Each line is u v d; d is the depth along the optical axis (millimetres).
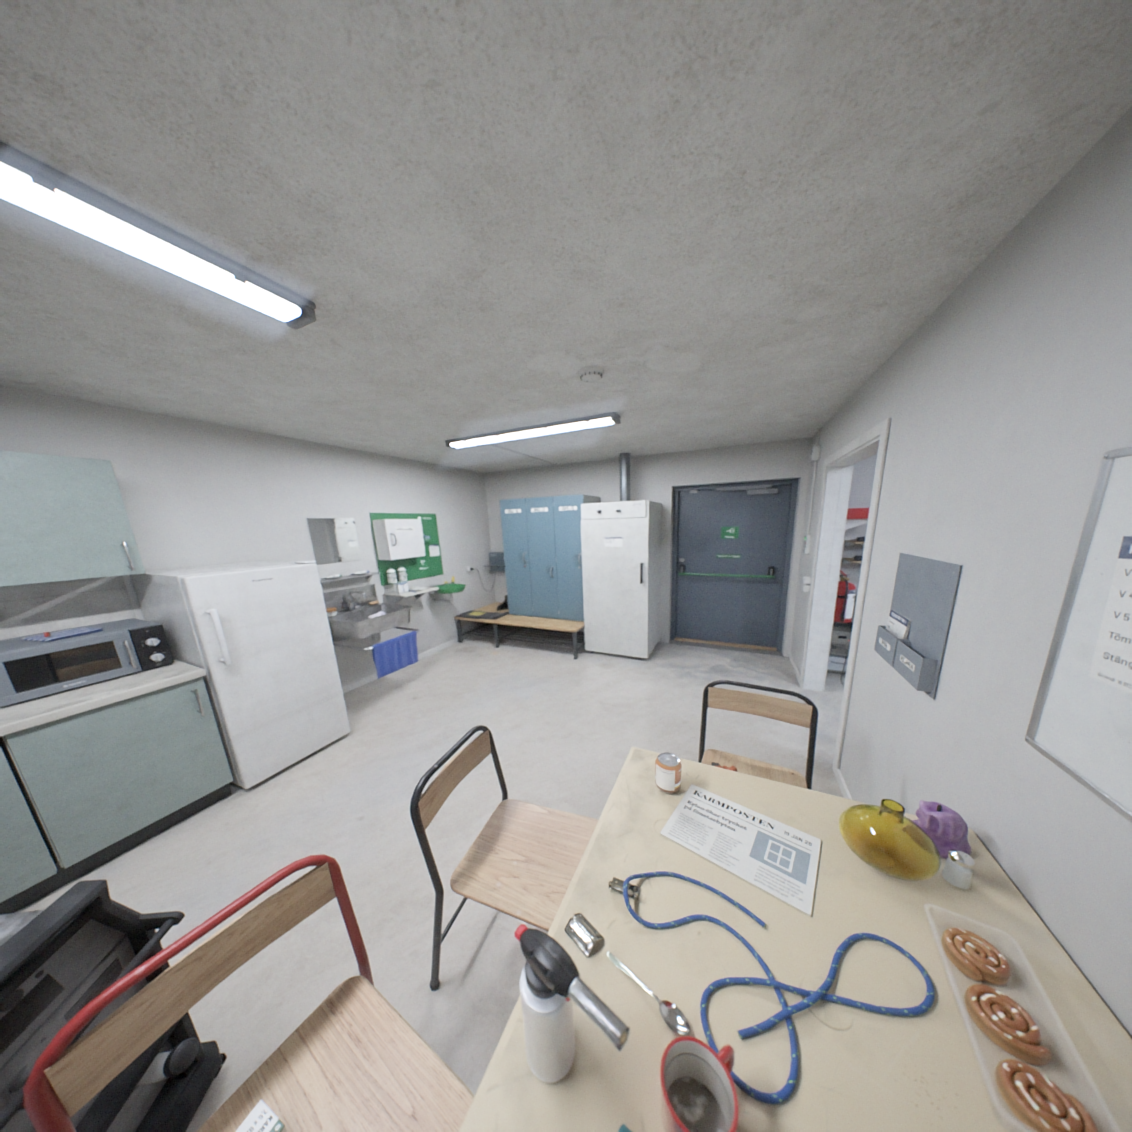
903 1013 513
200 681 1598
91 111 533
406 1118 572
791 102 548
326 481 2640
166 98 519
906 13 455
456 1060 868
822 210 744
